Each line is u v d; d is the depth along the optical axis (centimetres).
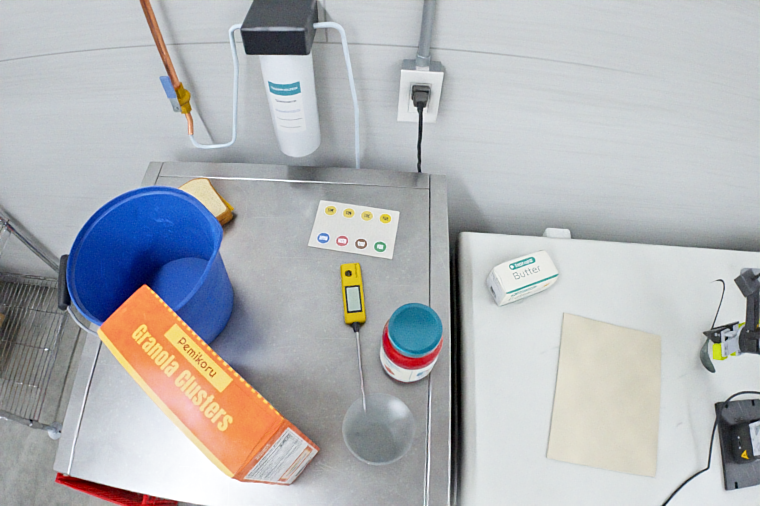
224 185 85.8
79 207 119.5
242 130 90.5
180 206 65.2
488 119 84.0
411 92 74.1
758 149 81.1
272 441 36.2
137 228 67.4
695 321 85.0
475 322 85.1
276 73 66.4
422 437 63.2
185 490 58.1
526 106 80.2
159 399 36.1
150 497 138.3
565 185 99.1
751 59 62.9
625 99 75.8
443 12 65.1
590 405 76.3
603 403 76.5
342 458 61.5
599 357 81.0
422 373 62.7
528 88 76.5
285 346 69.9
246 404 36.3
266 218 82.0
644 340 82.7
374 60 74.0
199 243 72.7
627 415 75.1
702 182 93.1
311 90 72.5
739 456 67.5
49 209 121.3
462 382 79.8
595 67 70.7
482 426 75.1
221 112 86.2
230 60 75.0
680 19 59.8
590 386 78.2
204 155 97.8
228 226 81.0
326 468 60.7
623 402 76.4
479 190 103.2
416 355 56.1
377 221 82.0
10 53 71.1
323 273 76.6
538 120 82.9
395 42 70.6
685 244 116.8
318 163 98.6
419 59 70.7
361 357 69.3
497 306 86.8
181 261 76.7
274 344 70.0
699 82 69.6
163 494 57.5
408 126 87.2
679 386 78.0
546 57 70.4
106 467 58.8
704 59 65.2
